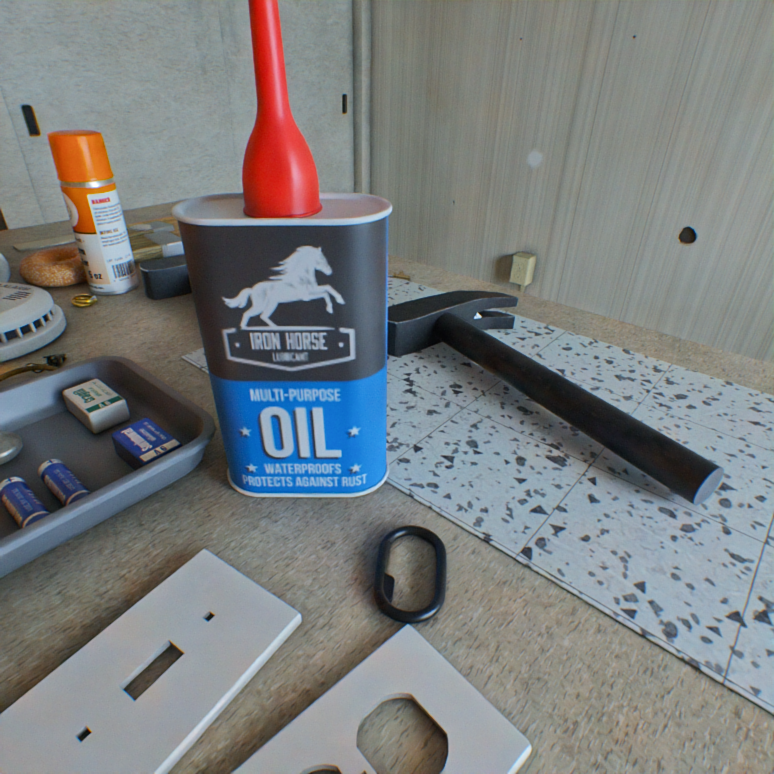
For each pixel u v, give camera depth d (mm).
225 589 255
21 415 369
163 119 1751
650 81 1677
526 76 1916
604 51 1727
